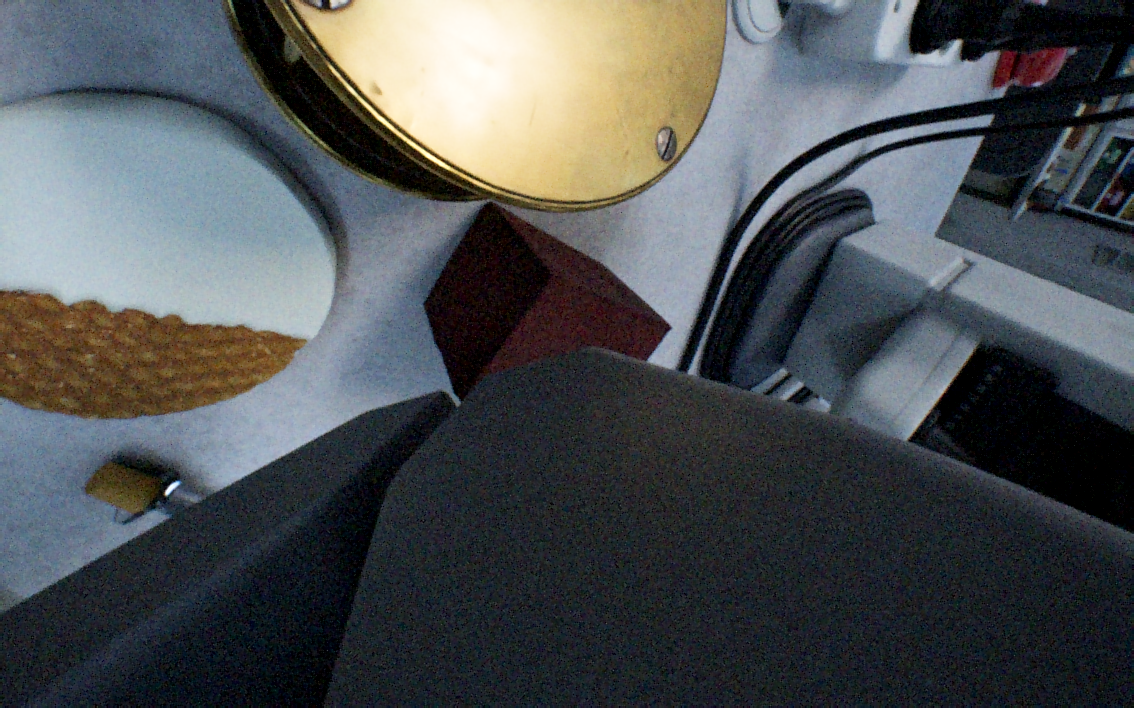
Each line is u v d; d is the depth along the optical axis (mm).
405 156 84
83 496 109
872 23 168
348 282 130
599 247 186
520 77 54
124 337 93
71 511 109
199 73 88
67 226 78
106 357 93
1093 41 189
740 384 324
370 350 145
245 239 99
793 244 274
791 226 272
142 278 90
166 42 82
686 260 229
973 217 2442
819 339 315
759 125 213
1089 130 2271
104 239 83
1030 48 209
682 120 80
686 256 227
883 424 196
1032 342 198
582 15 61
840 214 305
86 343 89
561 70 59
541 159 57
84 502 110
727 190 222
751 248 259
